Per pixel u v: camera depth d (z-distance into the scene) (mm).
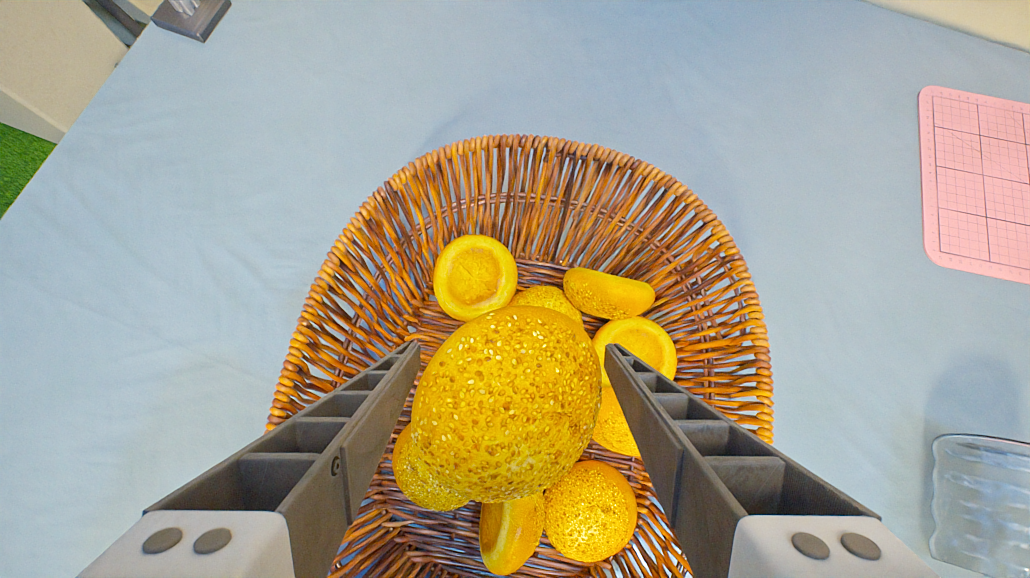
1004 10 563
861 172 480
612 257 445
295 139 468
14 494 373
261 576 61
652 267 396
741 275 332
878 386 420
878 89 509
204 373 403
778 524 65
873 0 602
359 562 331
